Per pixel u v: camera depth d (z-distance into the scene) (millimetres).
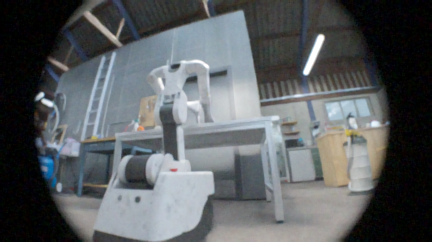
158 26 4587
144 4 4189
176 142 1075
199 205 765
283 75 5368
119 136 1538
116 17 4504
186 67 1266
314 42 4735
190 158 2424
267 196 1739
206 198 880
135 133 1484
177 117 1057
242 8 4187
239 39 2756
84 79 3807
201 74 1272
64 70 4541
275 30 4573
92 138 2274
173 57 3064
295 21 4315
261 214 1243
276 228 890
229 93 2456
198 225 707
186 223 651
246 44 2679
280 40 4800
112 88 3313
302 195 1938
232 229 938
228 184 2153
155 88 1348
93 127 3117
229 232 889
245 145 2018
